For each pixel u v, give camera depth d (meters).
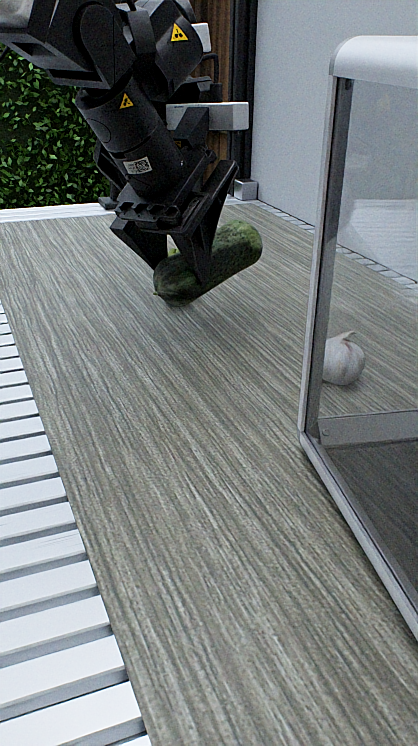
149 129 0.576
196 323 0.772
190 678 0.345
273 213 1.261
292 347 0.716
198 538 0.442
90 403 0.601
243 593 0.399
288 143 1.215
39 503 0.478
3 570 0.414
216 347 0.713
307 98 1.130
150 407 0.596
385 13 0.912
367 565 0.421
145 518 0.459
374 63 0.349
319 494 0.486
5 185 3.912
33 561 0.421
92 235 1.103
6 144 3.817
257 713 0.328
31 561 0.421
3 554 0.426
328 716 0.327
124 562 0.421
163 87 0.584
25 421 0.573
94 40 0.498
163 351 0.702
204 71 1.865
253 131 1.337
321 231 0.447
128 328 0.756
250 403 0.605
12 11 0.459
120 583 0.405
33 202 3.943
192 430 0.563
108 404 0.600
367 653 0.361
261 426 0.570
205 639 0.368
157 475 0.504
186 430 0.562
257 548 0.434
